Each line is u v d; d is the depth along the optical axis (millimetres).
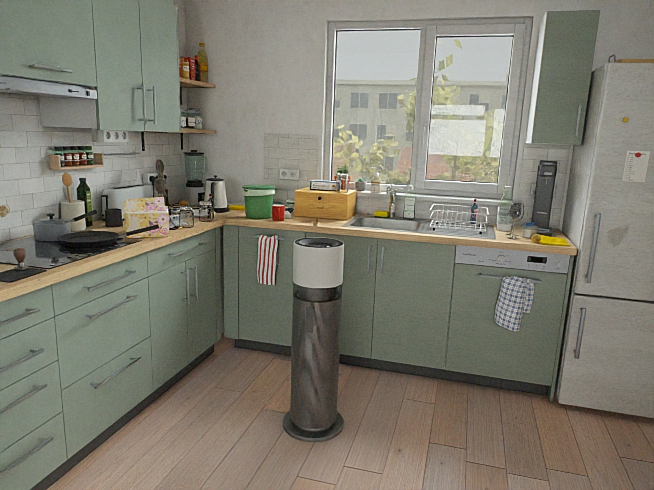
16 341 1810
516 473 2292
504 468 2324
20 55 1980
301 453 2379
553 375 2884
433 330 3021
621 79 2436
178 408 2722
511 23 3135
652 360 2656
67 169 2629
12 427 1828
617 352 2694
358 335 3158
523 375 2930
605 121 2490
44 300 1915
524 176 3243
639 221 2539
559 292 2783
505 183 3314
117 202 2925
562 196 3207
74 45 2237
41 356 1926
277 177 3697
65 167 2615
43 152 2548
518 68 3156
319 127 3548
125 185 3179
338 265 2358
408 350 3089
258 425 2592
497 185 3331
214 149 3797
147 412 2673
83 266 2040
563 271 2756
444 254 2911
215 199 3375
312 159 3598
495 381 3064
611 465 2373
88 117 2441
